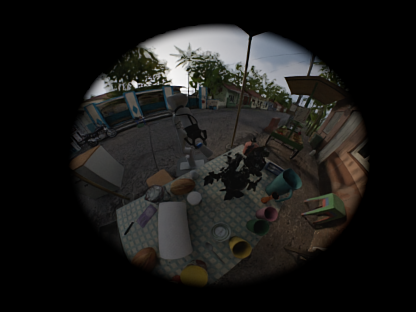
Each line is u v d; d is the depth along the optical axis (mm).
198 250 182
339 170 701
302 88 833
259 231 226
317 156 1866
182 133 664
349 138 624
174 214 223
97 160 545
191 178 451
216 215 318
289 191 278
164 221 191
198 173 477
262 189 434
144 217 248
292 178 333
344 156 682
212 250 183
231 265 132
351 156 510
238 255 141
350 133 631
